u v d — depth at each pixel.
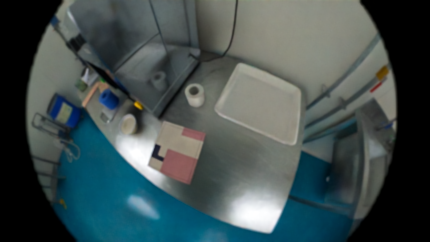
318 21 0.214
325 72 0.351
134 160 0.337
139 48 0.208
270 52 0.452
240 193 0.294
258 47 0.463
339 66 0.279
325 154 0.886
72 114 0.970
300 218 0.673
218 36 0.508
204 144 0.365
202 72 0.500
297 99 0.396
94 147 1.041
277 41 0.388
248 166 0.330
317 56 0.325
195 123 0.397
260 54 0.490
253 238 0.648
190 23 0.315
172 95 0.428
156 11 0.184
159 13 0.195
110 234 0.535
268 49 0.445
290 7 0.238
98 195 0.765
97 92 0.487
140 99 0.281
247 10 0.332
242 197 0.288
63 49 0.624
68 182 0.715
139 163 0.333
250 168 0.327
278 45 0.401
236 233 0.694
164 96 0.382
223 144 0.364
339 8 0.116
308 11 0.209
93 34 0.096
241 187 0.302
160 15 0.201
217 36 0.511
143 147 0.359
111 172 0.927
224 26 0.444
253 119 0.394
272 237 0.623
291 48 0.376
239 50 0.530
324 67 0.338
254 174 0.318
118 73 0.185
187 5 0.252
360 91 0.229
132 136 0.376
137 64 0.223
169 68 0.342
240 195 0.291
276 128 0.377
